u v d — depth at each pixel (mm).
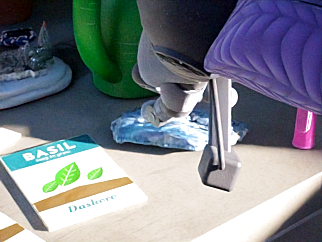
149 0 345
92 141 678
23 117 722
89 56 697
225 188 396
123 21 712
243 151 669
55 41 877
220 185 395
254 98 755
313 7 295
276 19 303
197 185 624
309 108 315
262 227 614
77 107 739
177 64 361
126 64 731
